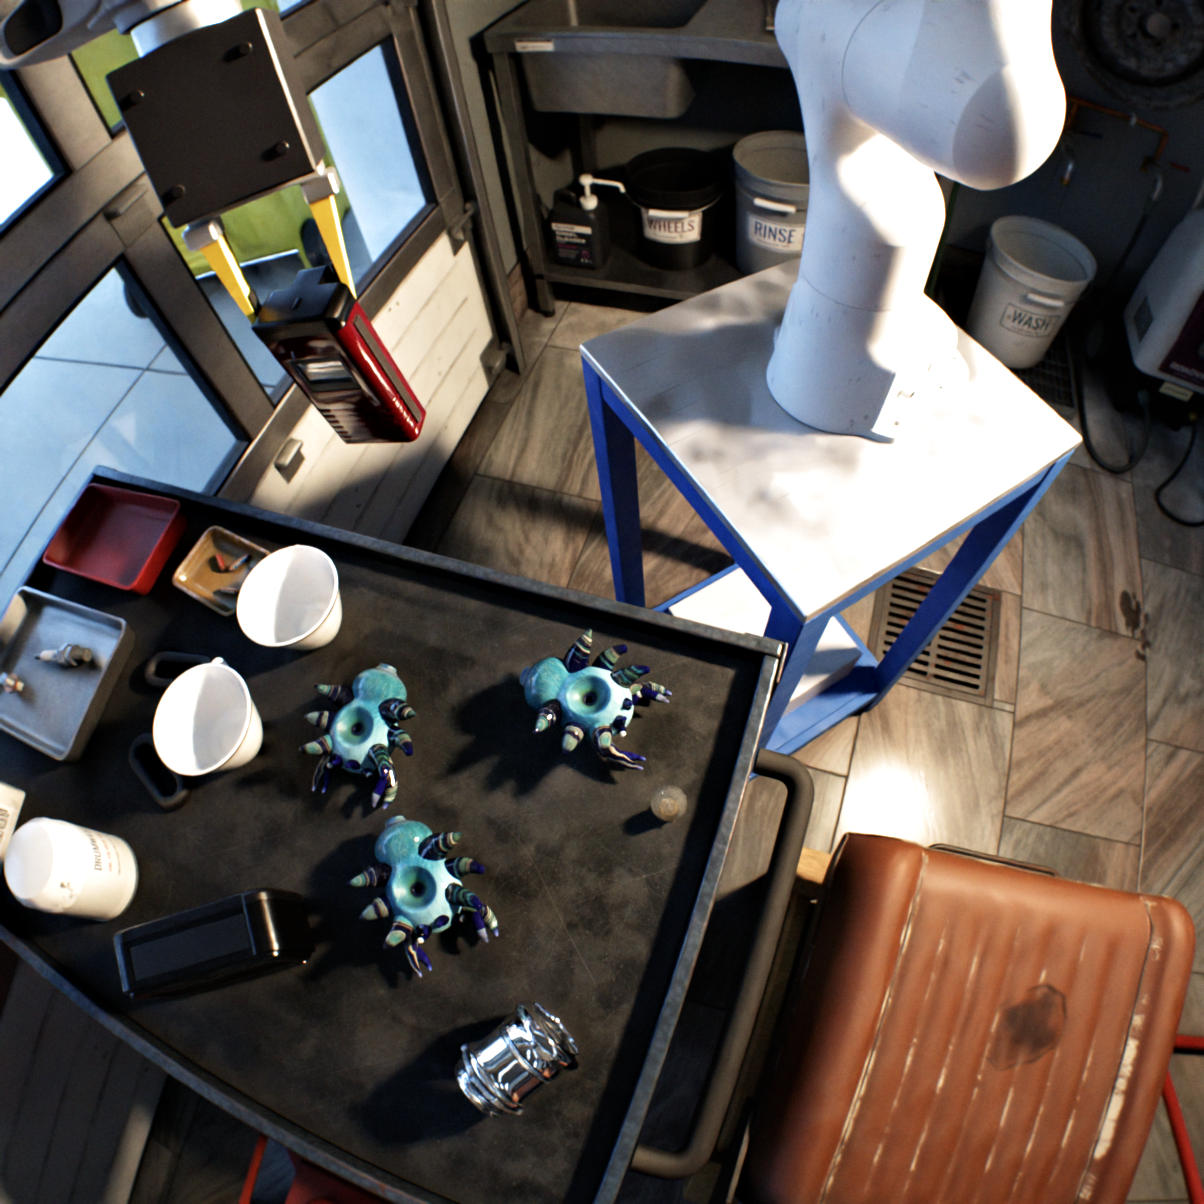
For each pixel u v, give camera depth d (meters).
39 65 0.473
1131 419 1.699
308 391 0.376
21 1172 0.668
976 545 0.811
